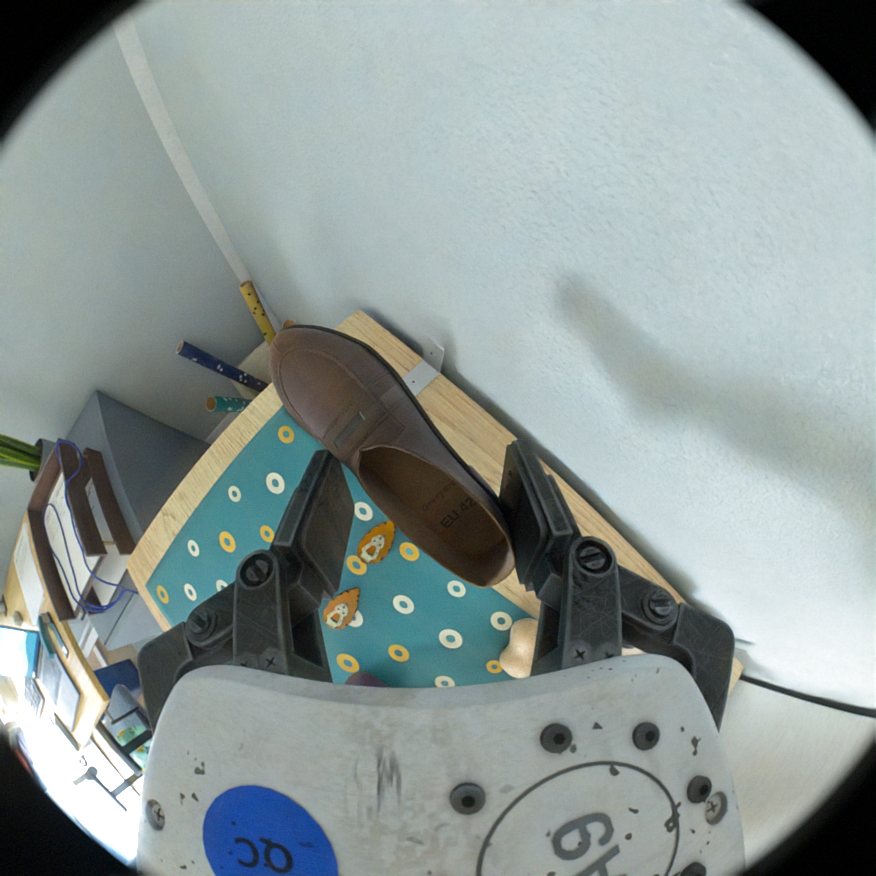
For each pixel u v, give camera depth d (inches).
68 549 9.09
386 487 3.74
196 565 8.16
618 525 11.19
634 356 5.23
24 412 8.49
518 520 3.09
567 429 9.23
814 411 2.24
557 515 2.42
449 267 7.27
